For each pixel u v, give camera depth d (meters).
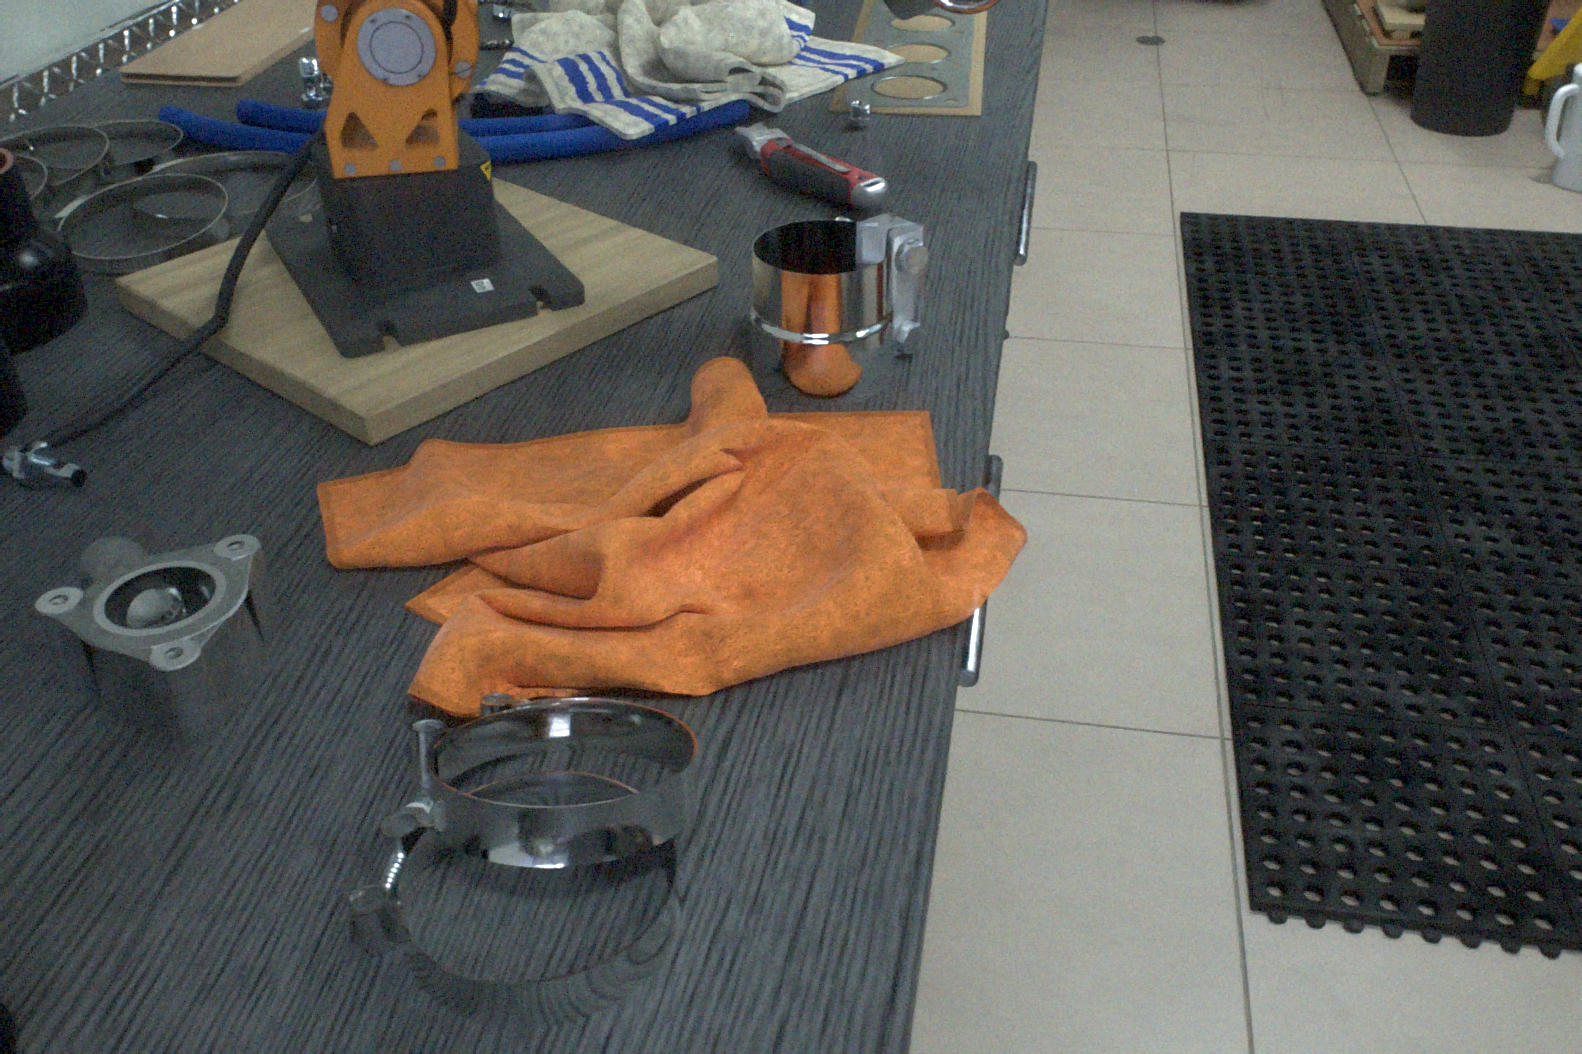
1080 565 1.955
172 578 0.542
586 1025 0.412
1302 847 1.512
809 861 0.462
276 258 0.817
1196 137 3.347
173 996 0.422
